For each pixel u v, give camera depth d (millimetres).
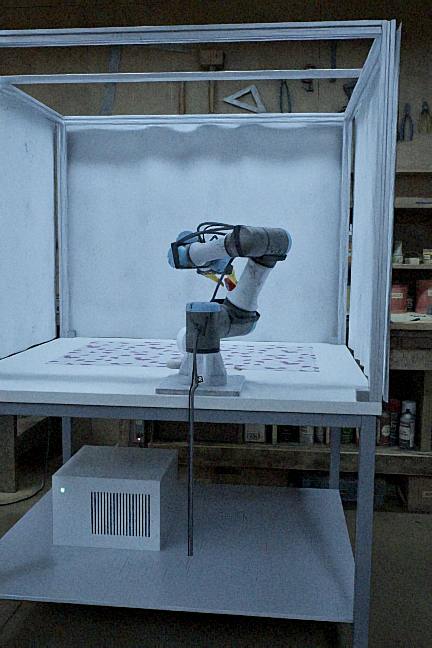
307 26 1465
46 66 3476
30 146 2316
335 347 2419
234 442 2997
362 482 1567
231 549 2018
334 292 2521
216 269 1781
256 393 1618
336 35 1464
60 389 1642
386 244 1495
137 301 2610
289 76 1920
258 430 2960
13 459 3063
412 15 3236
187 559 1950
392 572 2351
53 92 3486
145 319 2605
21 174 2221
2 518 2790
